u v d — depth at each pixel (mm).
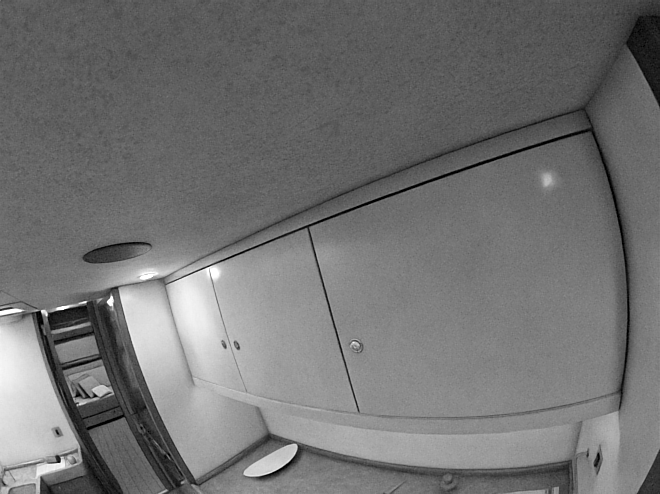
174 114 164
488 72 196
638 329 229
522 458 636
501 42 149
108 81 102
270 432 1452
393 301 543
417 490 773
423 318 509
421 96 234
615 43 105
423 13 121
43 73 64
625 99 154
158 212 350
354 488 884
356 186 546
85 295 971
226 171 300
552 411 352
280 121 228
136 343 1035
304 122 242
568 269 343
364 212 558
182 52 111
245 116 202
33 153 109
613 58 131
